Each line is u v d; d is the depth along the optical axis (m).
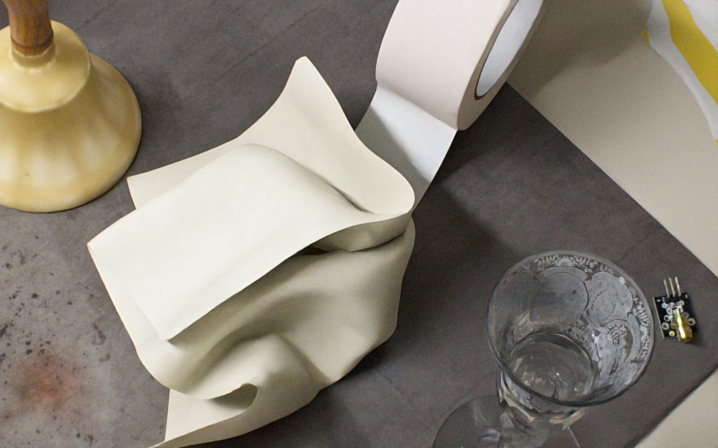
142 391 0.703
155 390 0.704
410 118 0.746
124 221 0.710
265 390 0.659
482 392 0.714
